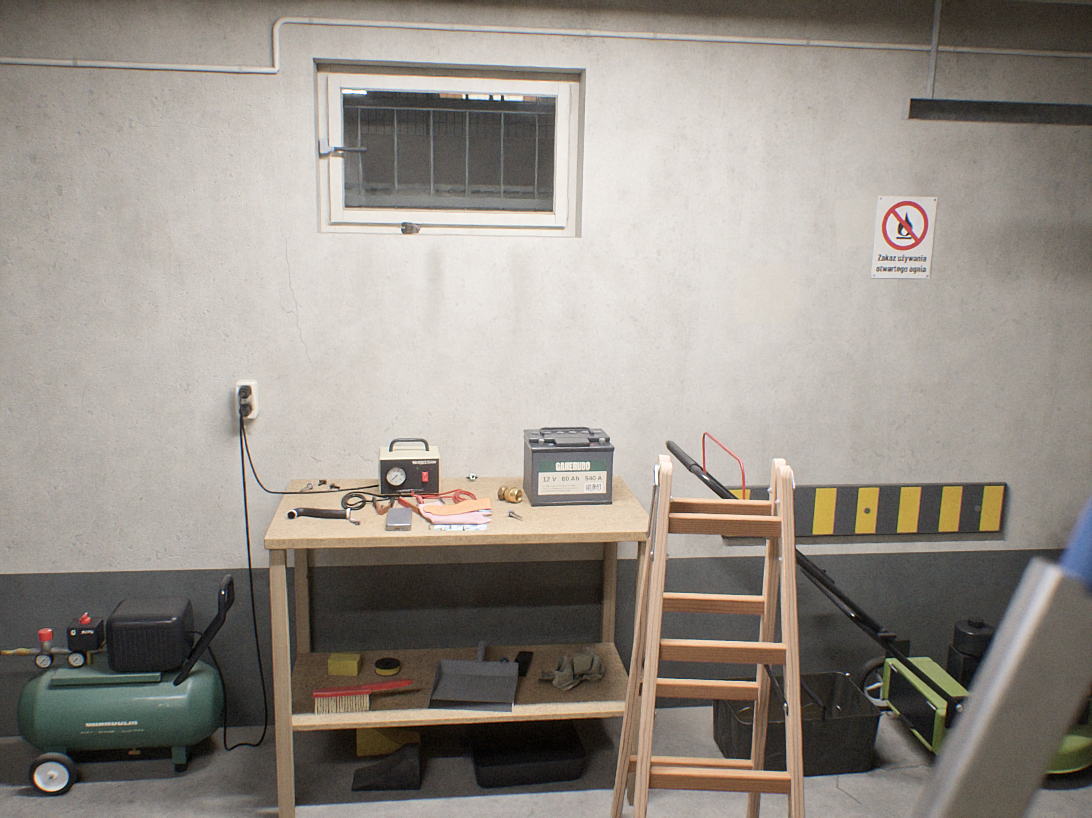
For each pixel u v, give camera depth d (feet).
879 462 11.052
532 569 10.799
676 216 10.200
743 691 8.498
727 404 10.689
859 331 10.705
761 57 9.975
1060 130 10.521
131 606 9.614
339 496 9.716
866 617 9.304
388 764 9.767
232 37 9.326
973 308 10.814
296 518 9.029
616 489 10.162
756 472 10.893
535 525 8.985
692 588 11.083
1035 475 11.328
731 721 10.033
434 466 9.688
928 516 11.193
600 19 9.706
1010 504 11.365
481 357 10.249
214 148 9.509
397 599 10.677
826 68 10.079
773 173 10.233
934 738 9.900
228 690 10.651
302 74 9.470
